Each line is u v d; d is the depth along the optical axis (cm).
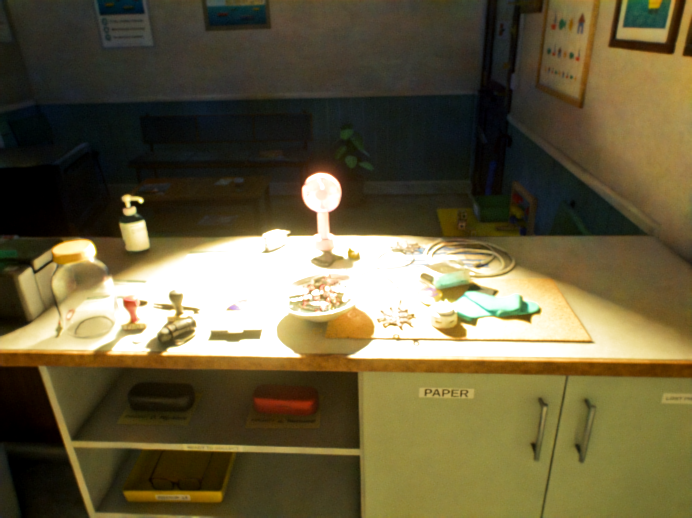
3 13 443.6
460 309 114.1
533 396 104.7
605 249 143.1
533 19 280.7
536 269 133.3
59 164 297.3
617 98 179.7
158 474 142.5
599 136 194.4
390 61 446.7
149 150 495.9
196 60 458.3
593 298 118.9
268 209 410.7
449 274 122.1
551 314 112.3
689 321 108.9
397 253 145.4
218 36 448.5
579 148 214.1
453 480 116.1
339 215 446.3
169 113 479.3
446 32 433.9
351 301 115.3
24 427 196.2
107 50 460.4
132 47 456.5
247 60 455.1
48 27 455.9
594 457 110.2
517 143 310.2
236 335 109.8
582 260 137.3
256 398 126.9
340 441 119.2
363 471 119.6
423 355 101.2
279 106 469.3
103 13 447.0
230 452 148.9
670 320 109.5
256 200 362.8
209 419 127.3
